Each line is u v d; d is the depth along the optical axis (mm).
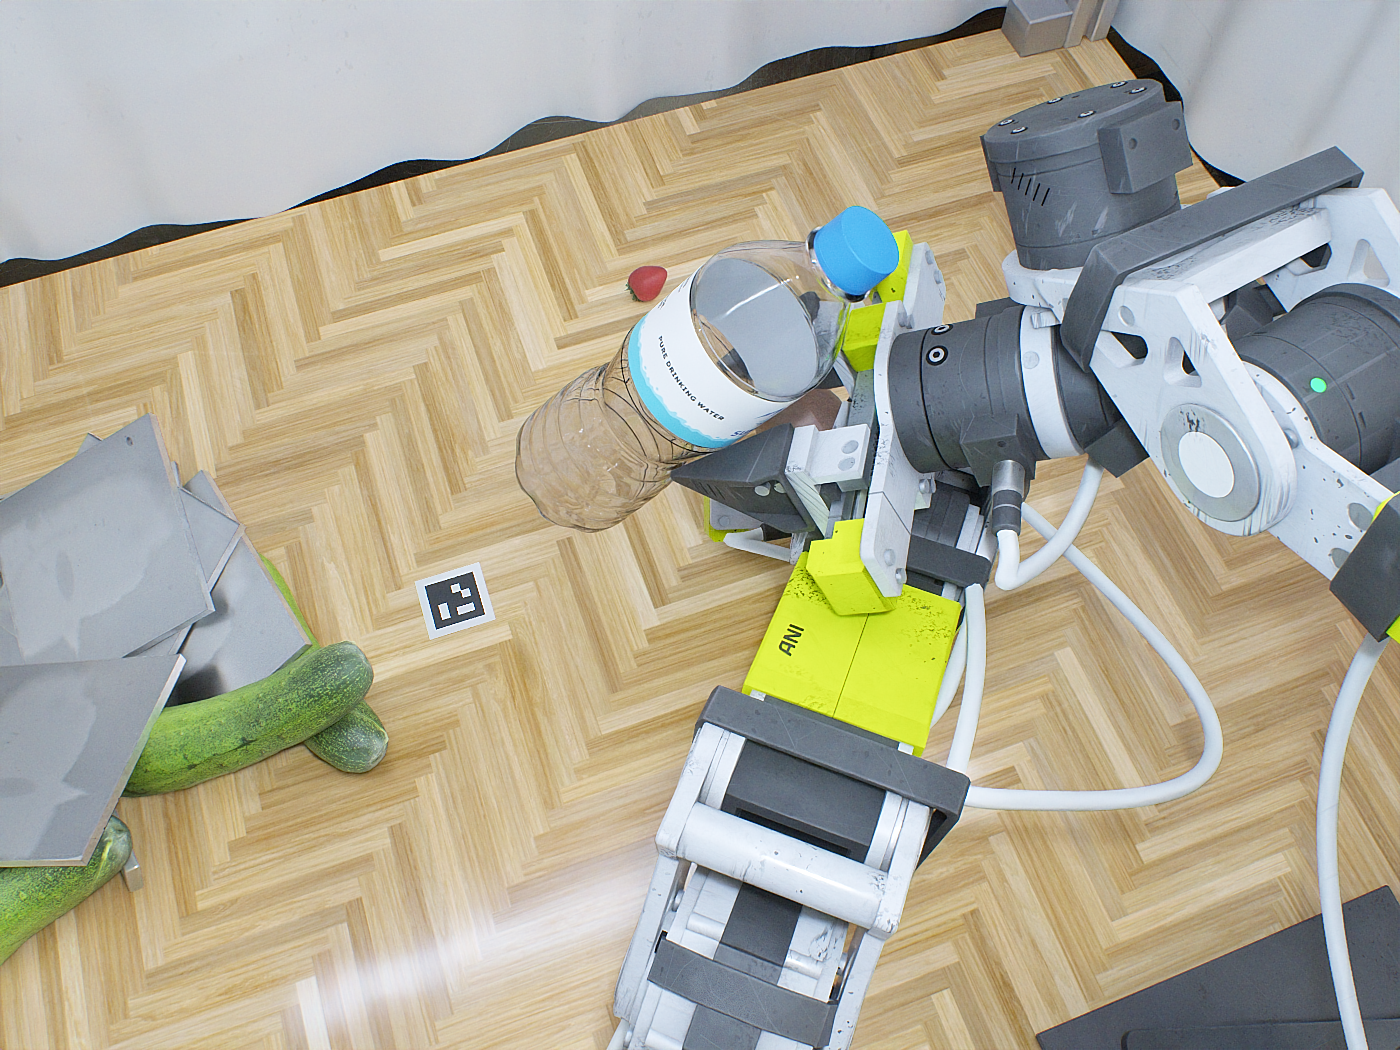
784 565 746
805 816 382
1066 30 952
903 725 413
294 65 793
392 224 877
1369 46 732
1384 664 715
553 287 849
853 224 390
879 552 405
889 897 361
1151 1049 563
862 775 381
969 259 862
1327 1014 578
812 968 385
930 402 425
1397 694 706
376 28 800
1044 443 417
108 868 604
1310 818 671
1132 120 353
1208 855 661
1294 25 787
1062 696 705
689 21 880
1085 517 434
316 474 776
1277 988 584
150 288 849
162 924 642
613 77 891
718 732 393
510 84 882
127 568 686
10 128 761
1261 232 351
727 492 456
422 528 757
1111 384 362
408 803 674
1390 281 342
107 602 685
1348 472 308
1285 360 322
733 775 390
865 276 390
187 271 856
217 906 647
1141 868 658
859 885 362
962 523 488
